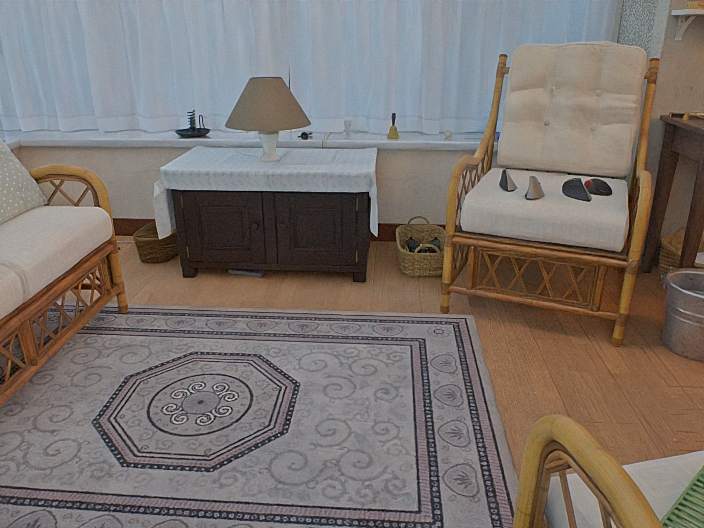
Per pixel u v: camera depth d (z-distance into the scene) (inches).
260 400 64.36
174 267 101.09
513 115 90.69
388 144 104.72
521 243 76.42
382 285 93.87
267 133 92.91
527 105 89.59
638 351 74.34
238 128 88.45
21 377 60.36
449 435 58.72
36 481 52.47
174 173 88.11
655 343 76.21
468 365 71.00
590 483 25.12
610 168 85.09
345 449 56.80
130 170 111.71
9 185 70.34
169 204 92.48
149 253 101.68
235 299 89.07
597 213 71.55
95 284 75.69
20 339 60.29
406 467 54.42
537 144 89.09
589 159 86.04
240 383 67.46
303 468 54.32
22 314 60.22
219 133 112.64
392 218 111.73
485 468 54.23
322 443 57.63
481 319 82.80
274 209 90.95
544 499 29.98
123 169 111.73
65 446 57.01
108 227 76.89
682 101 90.19
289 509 49.61
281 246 93.25
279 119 88.15
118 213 115.35
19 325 60.07
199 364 71.28
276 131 93.86
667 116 89.18
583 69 86.32
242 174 87.42
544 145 88.77
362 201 89.41
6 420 60.76
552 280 95.59
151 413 62.10
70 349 74.54
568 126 87.77
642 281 95.11
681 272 76.22
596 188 77.71
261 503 50.24
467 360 72.08
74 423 60.41
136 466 54.46
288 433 59.07
